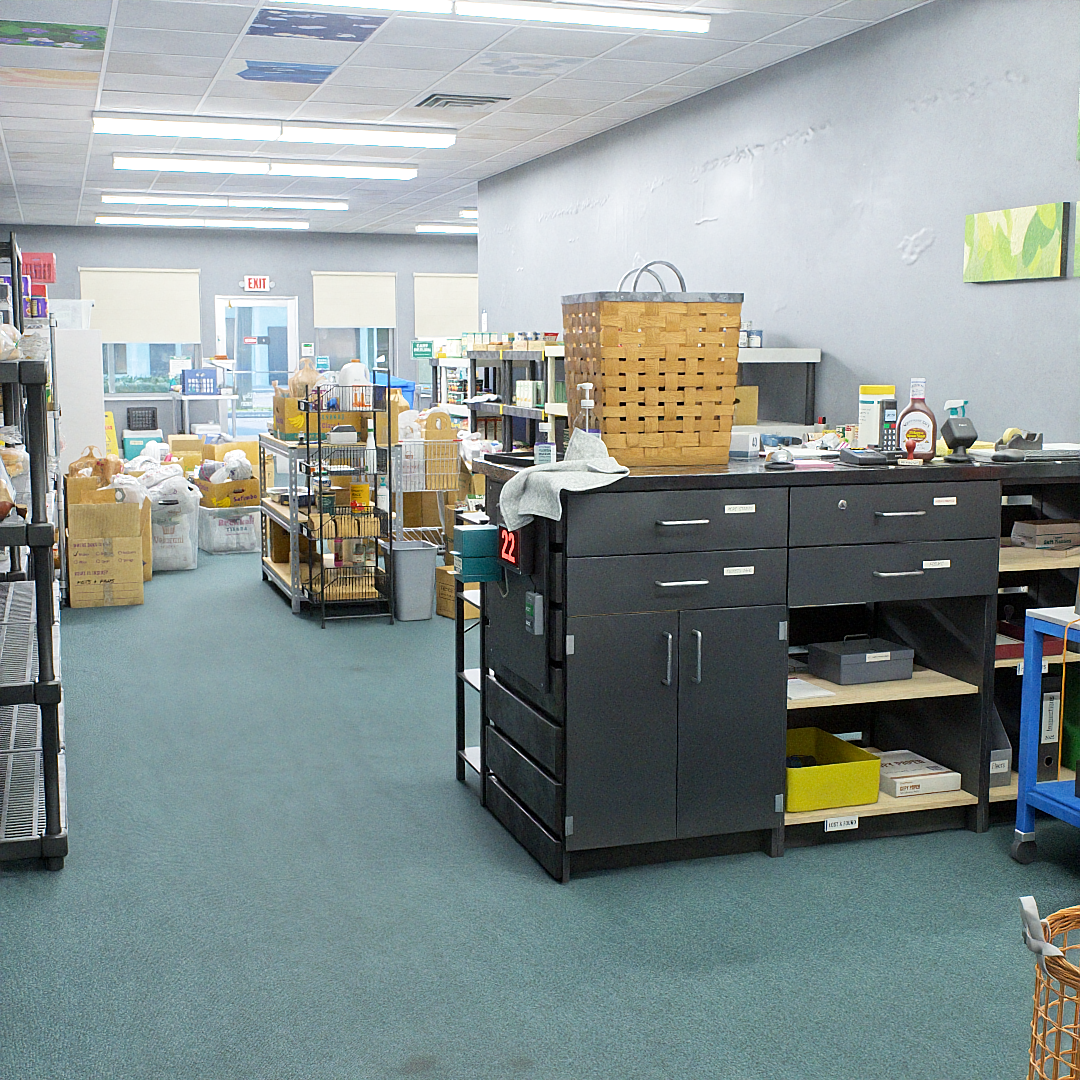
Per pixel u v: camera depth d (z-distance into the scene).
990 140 6.013
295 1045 2.932
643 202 9.546
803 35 7.065
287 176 12.874
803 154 7.503
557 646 3.732
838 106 7.153
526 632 3.919
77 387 9.794
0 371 3.703
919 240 6.534
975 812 4.216
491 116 9.550
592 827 3.808
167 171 12.543
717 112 8.442
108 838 4.171
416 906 3.663
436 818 4.350
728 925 3.543
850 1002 3.126
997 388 6.036
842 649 4.262
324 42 7.258
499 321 12.737
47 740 3.869
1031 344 5.814
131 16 6.678
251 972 3.275
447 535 8.644
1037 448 4.436
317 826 4.276
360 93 8.685
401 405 10.021
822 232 7.351
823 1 6.377
